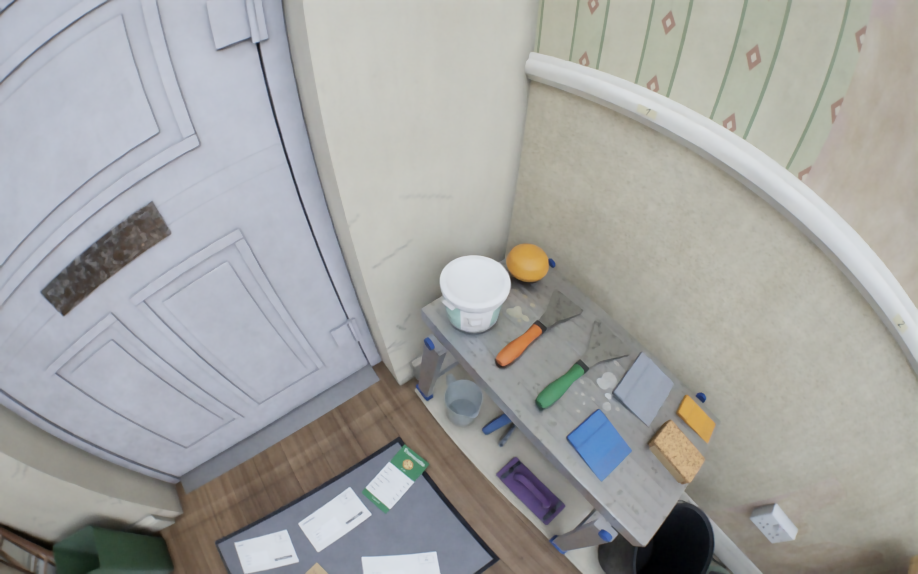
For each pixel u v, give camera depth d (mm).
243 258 518
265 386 773
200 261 452
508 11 381
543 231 731
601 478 403
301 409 947
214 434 728
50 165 156
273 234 540
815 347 266
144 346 436
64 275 243
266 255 556
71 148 175
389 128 428
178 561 517
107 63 154
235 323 588
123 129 231
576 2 343
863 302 174
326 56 295
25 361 197
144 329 425
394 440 906
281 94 376
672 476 388
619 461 417
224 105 331
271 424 901
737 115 261
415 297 760
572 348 557
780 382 340
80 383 330
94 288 303
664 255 485
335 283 722
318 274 680
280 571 593
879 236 131
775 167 242
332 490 788
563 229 673
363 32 298
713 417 445
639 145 423
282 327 699
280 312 662
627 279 585
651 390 491
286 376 810
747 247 338
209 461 779
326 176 475
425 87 413
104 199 258
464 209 665
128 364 419
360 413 963
